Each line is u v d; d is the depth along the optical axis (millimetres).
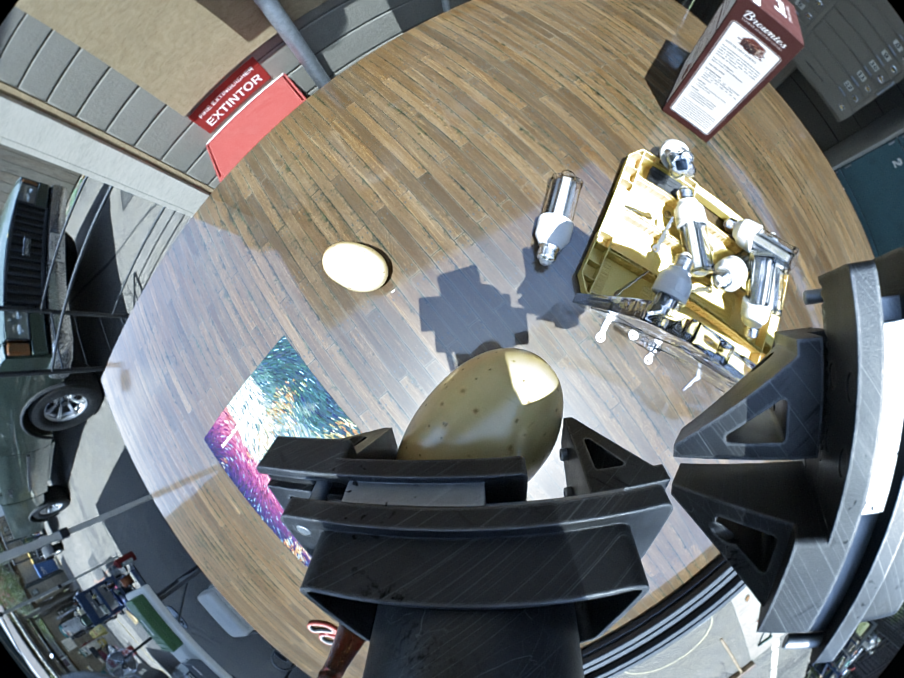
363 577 58
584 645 387
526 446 118
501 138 421
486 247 421
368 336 437
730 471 69
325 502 75
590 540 60
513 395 122
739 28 159
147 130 426
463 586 55
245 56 454
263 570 459
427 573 59
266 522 456
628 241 396
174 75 363
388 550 65
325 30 529
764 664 902
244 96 560
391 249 436
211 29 332
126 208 1639
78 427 1746
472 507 71
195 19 284
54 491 1601
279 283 455
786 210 359
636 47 394
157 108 403
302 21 467
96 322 1668
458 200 426
